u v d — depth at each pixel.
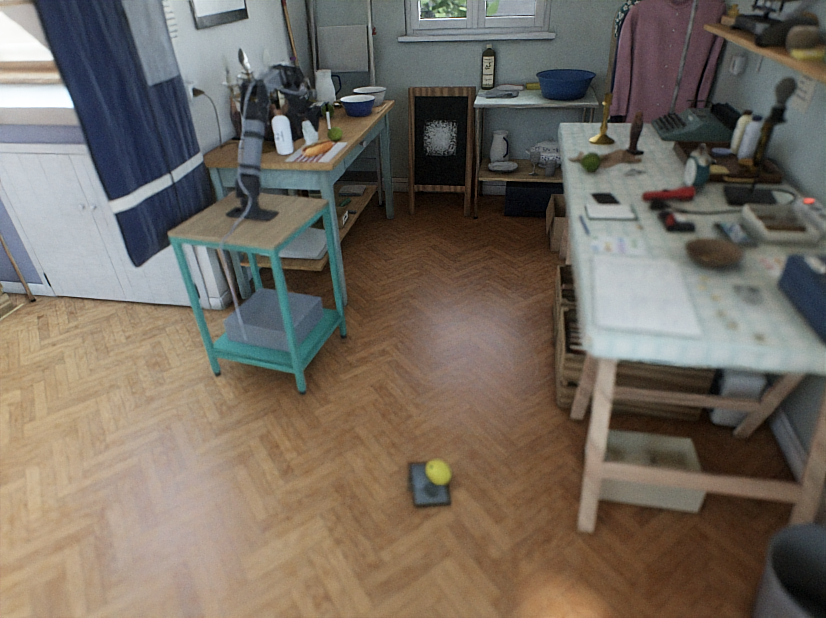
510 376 2.178
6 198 2.566
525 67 3.354
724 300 1.261
